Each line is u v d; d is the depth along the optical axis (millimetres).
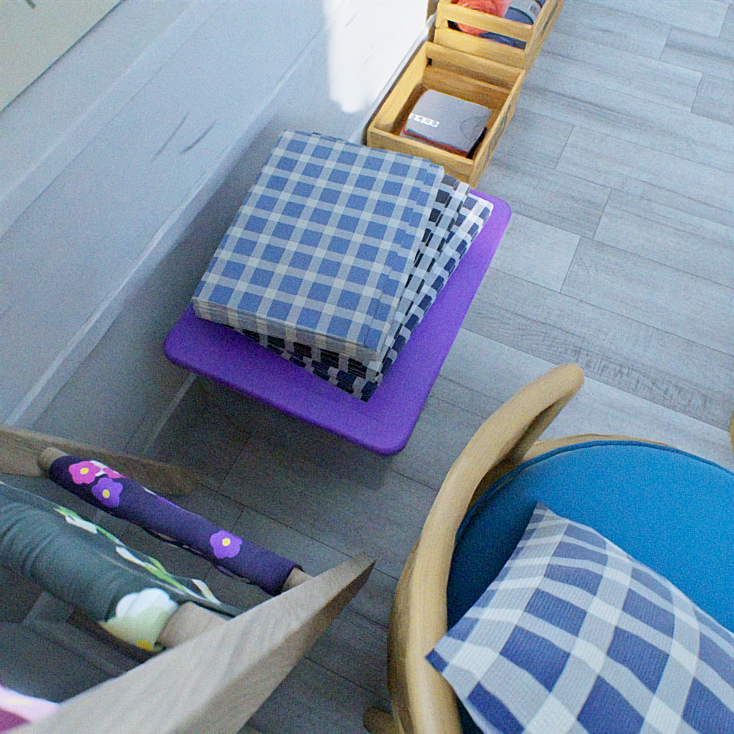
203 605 352
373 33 1236
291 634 333
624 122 1528
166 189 795
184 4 660
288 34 926
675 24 1711
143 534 1051
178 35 657
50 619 934
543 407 512
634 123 1526
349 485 1093
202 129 817
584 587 408
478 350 1222
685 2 1759
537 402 507
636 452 683
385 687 944
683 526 633
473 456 484
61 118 577
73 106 585
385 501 1079
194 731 193
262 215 792
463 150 1386
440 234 838
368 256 764
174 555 1035
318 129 1171
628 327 1248
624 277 1307
